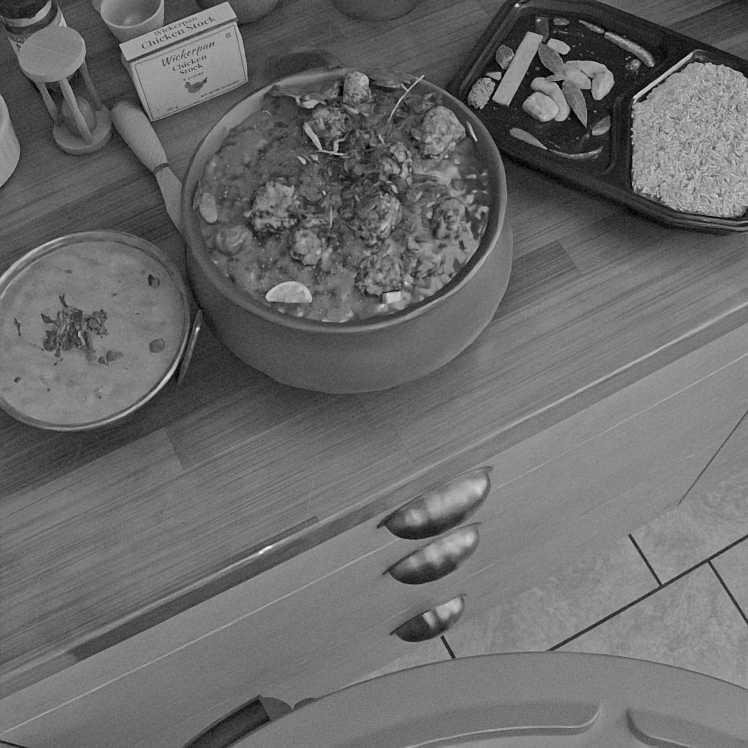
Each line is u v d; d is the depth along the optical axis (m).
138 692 0.858
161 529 0.651
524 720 0.637
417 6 0.833
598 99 0.752
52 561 0.644
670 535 1.562
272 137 0.648
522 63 0.766
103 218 0.754
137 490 0.662
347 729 0.646
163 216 0.752
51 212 0.758
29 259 0.669
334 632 1.018
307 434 0.675
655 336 0.696
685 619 1.505
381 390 0.687
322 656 1.093
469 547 0.900
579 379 0.685
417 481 0.667
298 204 0.605
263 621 0.850
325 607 0.910
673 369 0.809
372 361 0.614
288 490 0.659
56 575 0.640
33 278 0.668
